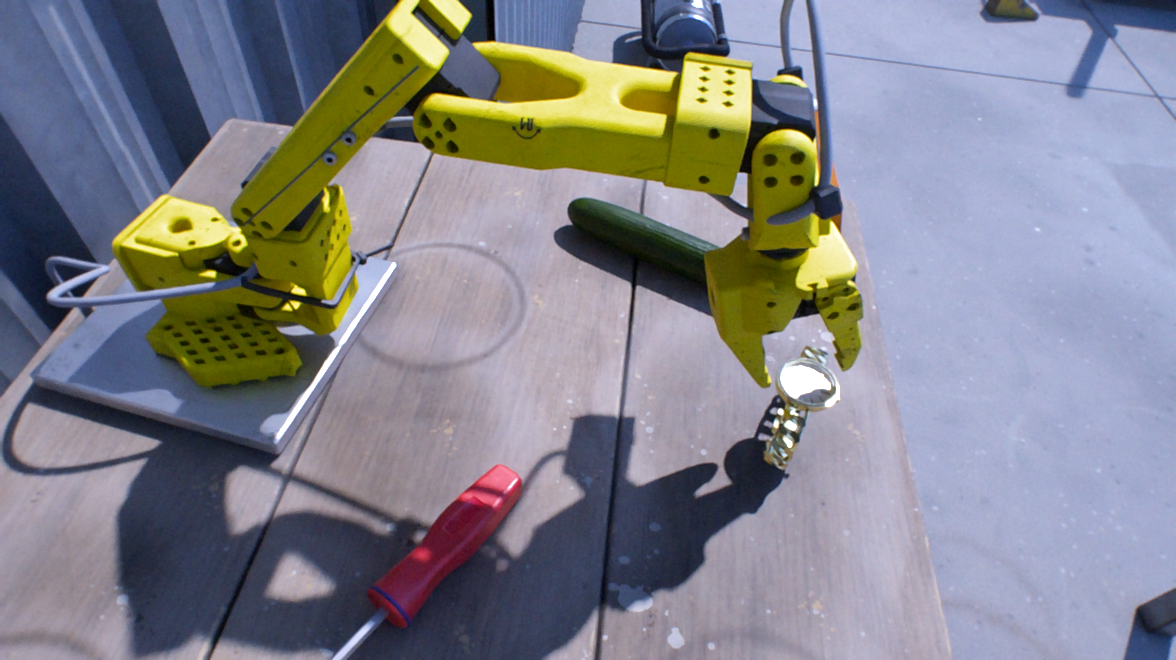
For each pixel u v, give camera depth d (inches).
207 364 15.63
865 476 16.56
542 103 10.75
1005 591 50.72
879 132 89.44
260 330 16.39
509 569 14.44
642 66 95.39
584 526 15.19
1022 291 71.96
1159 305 72.29
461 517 14.12
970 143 89.52
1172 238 79.93
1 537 14.04
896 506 16.11
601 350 18.44
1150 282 74.56
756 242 11.63
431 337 18.25
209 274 15.24
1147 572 52.62
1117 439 60.55
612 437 16.72
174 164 26.71
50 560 13.83
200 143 26.89
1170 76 106.43
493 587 14.18
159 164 25.85
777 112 10.59
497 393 17.28
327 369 16.79
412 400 16.94
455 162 23.15
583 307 19.39
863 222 77.20
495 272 19.99
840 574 14.93
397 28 9.97
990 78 101.31
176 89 25.11
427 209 21.51
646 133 10.48
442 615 13.74
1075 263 75.60
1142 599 51.18
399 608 12.84
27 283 20.68
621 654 13.52
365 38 43.69
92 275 16.71
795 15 109.53
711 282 13.28
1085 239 78.48
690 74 10.94
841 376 18.50
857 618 14.35
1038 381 64.14
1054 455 58.90
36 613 13.18
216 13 28.04
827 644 13.96
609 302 19.59
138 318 17.17
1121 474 58.20
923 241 75.91
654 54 84.05
